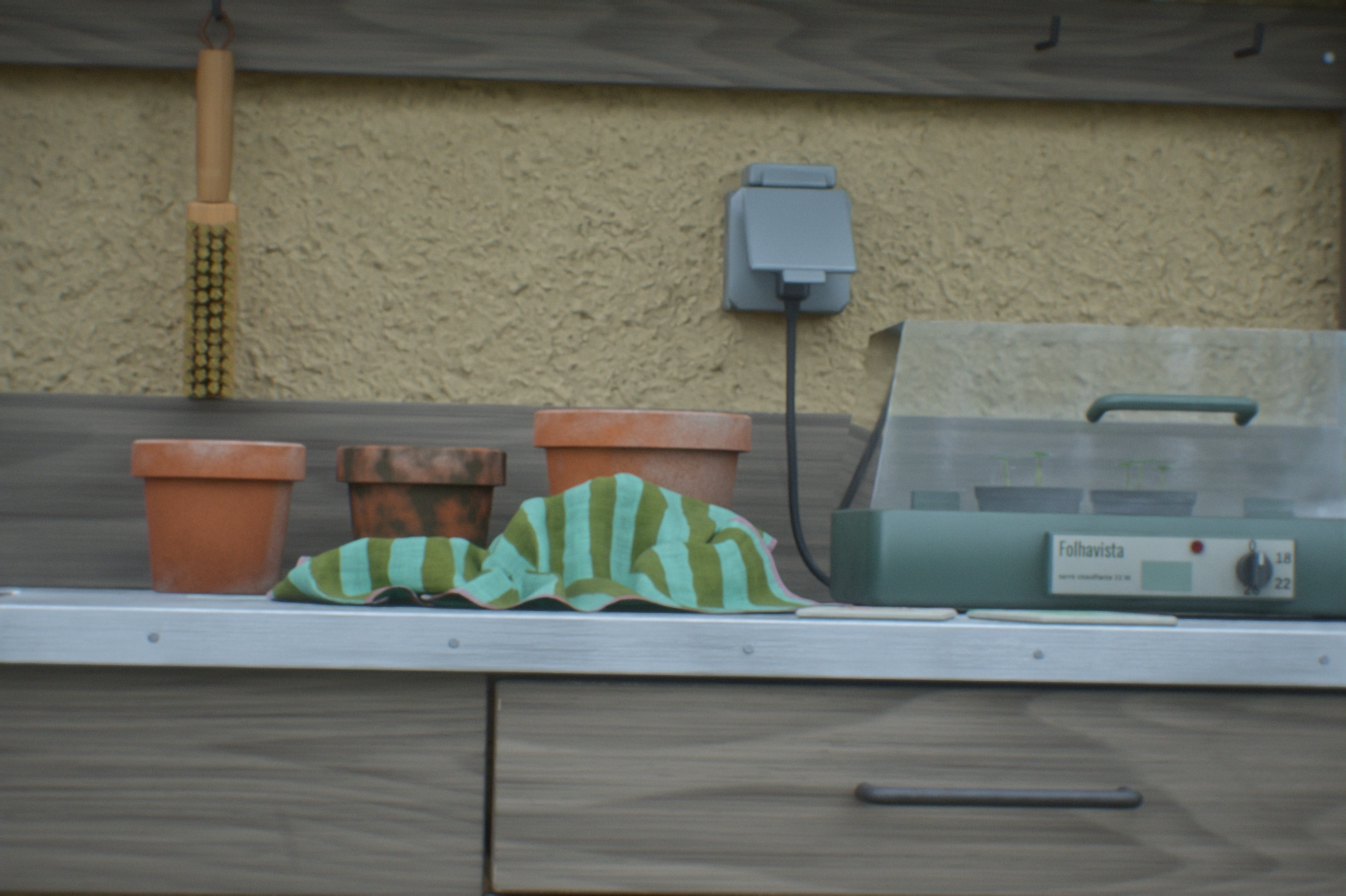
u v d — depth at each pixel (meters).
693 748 1.963
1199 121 2.603
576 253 2.554
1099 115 2.596
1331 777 2.000
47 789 1.935
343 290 2.537
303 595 2.099
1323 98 2.578
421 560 2.080
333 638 1.933
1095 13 2.563
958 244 2.583
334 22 2.507
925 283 2.580
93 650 1.920
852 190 2.576
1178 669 1.980
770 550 2.280
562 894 1.972
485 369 2.546
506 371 2.547
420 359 2.541
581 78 2.524
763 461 2.530
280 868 1.947
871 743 1.973
